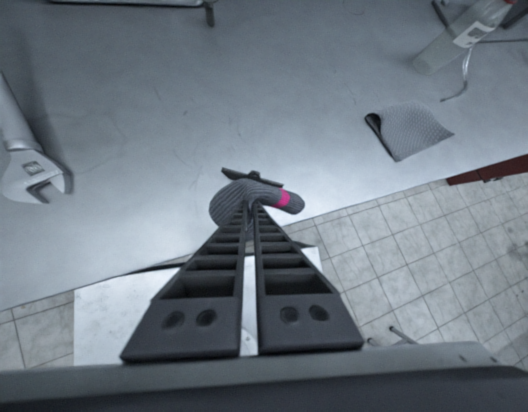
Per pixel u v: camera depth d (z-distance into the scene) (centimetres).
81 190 19.8
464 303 130.5
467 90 36.2
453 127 33.3
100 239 19.3
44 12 22.8
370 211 130.2
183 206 21.5
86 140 20.9
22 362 80.2
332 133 27.8
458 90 35.6
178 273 5.1
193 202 21.8
